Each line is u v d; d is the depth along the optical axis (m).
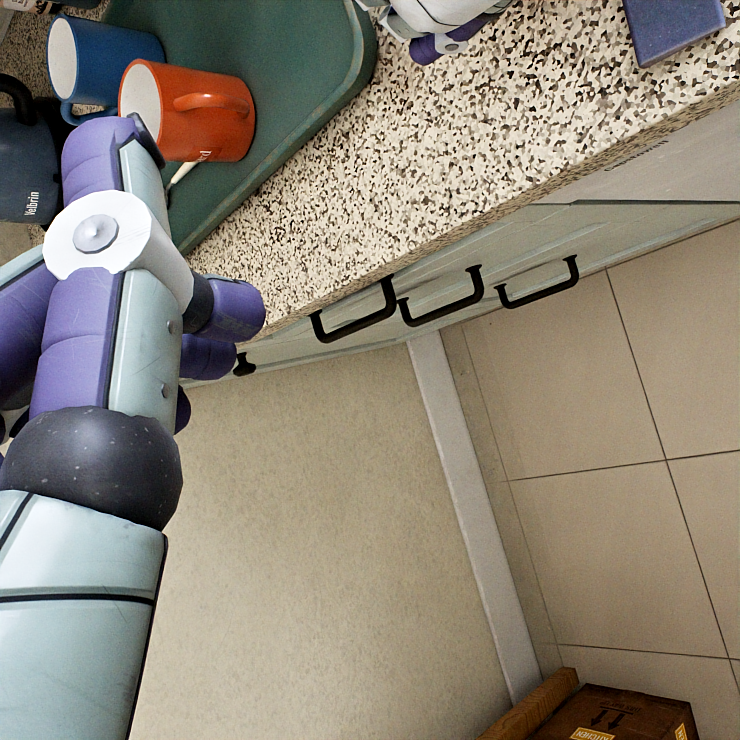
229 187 0.658
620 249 1.099
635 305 1.330
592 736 1.342
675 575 1.362
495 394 1.613
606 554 1.468
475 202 0.462
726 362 1.226
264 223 0.639
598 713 1.416
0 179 0.854
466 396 1.678
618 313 1.359
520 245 0.792
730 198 0.838
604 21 0.379
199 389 1.247
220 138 0.589
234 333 0.150
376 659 1.360
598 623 1.511
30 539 0.074
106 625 0.075
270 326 0.676
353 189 0.546
